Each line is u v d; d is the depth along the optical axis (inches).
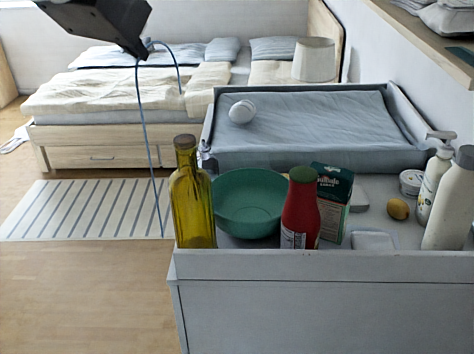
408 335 34.31
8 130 136.49
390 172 42.59
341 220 32.64
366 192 40.40
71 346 66.39
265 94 56.06
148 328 68.71
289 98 55.58
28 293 76.19
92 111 101.42
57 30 149.16
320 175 31.43
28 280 78.95
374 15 67.09
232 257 29.94
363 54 74.10
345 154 41.64
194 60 126.42
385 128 48.86
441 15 30.03
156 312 71.41
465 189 28.00
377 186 41.20
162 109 99.78
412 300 31.83
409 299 31.78
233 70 121.58
